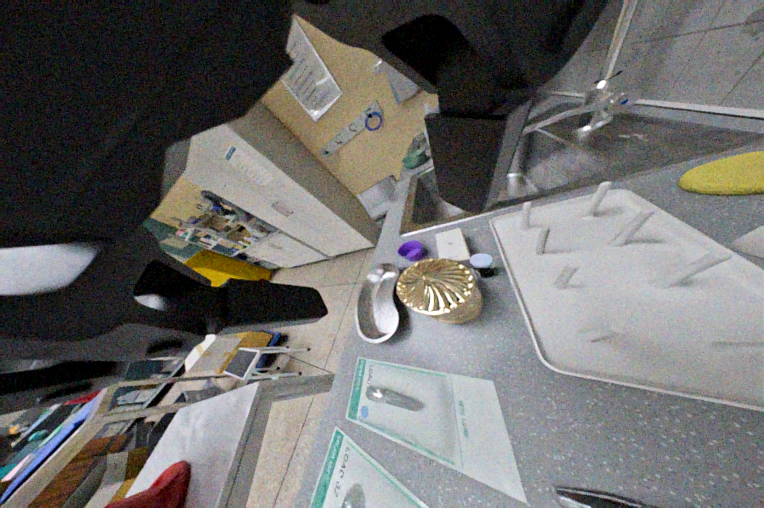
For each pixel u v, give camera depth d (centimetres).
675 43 25.3
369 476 17.1
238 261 325.2
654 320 14.1
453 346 21.0
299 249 227.8
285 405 122.1
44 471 74.6
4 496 70.0
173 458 37.4
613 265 17.8
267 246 233.9
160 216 294.5
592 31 36.7
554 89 53.2
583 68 41.3
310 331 164.3
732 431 10.1
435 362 20.8
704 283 14.0
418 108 107.7
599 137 31.0
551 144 39.8
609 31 33.5
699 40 23.0
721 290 13.4
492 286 23.4
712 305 13.1
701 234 15.1
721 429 10.3
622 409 12.4
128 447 171.4
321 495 18.0
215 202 154.4
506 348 18.2
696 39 23.2
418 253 32.6
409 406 18.1
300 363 142.4
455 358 20.0
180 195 229.6
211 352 131.2
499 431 14.7
